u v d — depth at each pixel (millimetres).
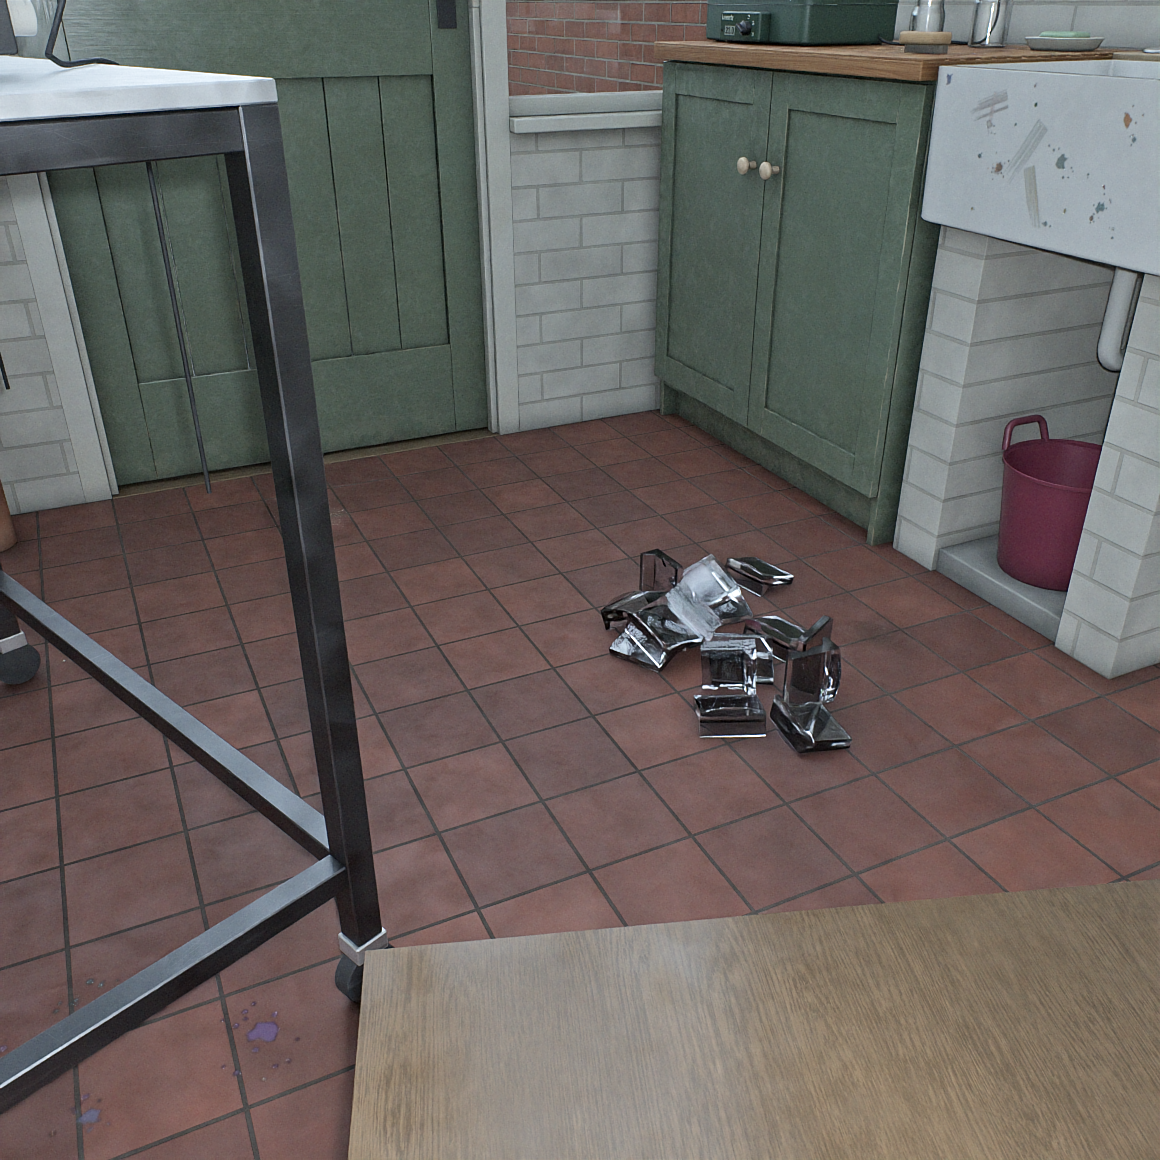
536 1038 637
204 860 1401
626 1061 623
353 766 1058
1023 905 731
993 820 1468
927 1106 598
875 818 1472
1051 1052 629
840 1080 612
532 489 2463
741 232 2369
